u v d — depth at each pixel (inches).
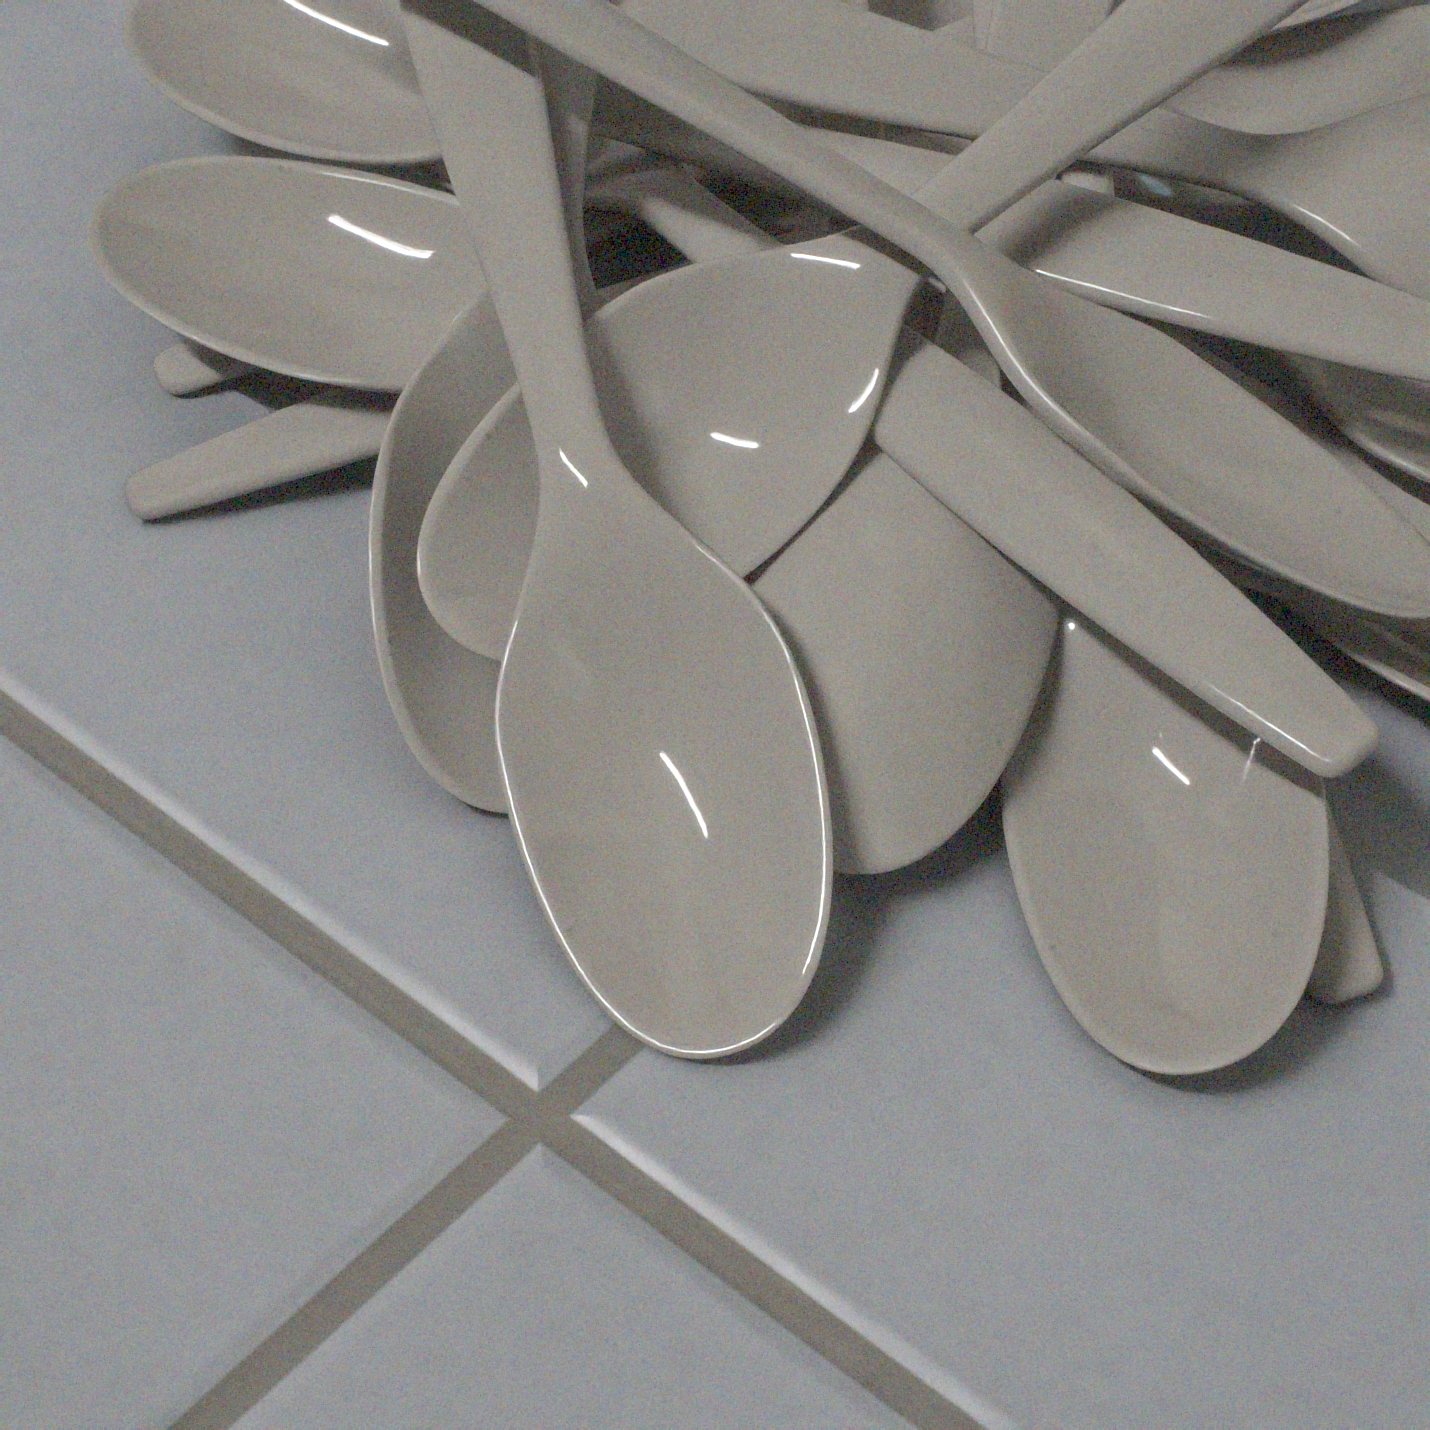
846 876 14.30
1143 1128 13.45
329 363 15.74
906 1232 13.09
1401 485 15.70
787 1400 12.57
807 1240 13.05
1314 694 13.41
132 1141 13.30
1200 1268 13.01
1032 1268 12.99
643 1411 12.53
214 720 14.83
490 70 15.07
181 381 16.18
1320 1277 12.99
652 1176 13.24
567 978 13.90
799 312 14.84
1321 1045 13.75
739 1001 13.67
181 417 16.15
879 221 14.46
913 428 14.65
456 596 14.54
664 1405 12.55
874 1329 12.79
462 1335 12.73
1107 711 14.55
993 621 14.32
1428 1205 13.23
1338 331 14.85
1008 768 14.40
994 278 14.50
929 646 14.17
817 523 14.60
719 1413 12.53
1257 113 16.94
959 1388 12.62
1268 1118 13.49
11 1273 12.87
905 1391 12.61
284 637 15.18
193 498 15.58
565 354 14.51
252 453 15.66
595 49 14.44
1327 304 14.91
